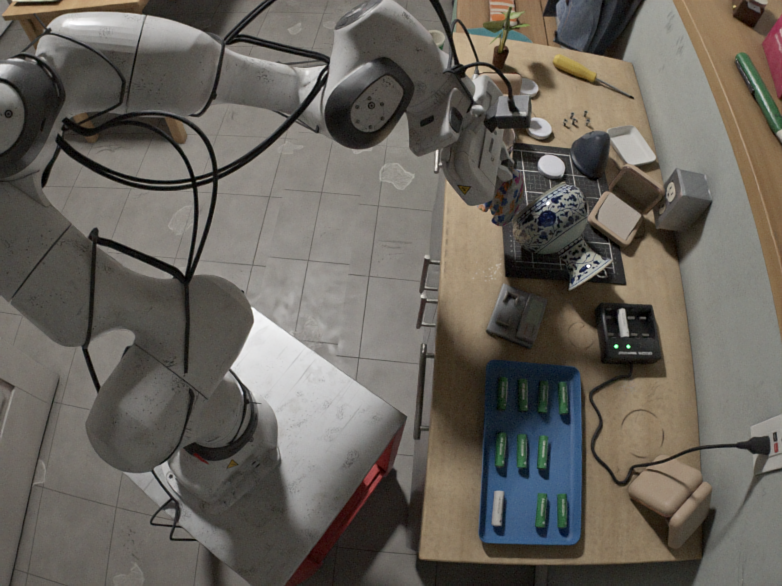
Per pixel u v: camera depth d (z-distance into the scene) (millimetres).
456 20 634
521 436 751
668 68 961
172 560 1444
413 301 1848
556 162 971
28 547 1406
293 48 546
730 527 640
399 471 1604
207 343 554
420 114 635
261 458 854
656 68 1019
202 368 552
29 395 1479
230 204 1989
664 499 667
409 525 1358
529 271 883
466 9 1875
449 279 874
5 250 423
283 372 930
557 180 969
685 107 896
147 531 1475
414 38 565
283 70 630
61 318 465
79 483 1517
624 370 819
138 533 1469
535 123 1016
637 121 1060
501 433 752
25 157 390
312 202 2005
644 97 1087
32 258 438
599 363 822
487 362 816
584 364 821
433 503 724
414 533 1158
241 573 781
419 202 2025
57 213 478
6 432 1357
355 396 918
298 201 2005
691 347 842
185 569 1436
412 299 1851
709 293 799
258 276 1864
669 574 776
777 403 589
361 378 1725
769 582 528
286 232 1945
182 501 824
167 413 527
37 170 461
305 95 636
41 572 1377
